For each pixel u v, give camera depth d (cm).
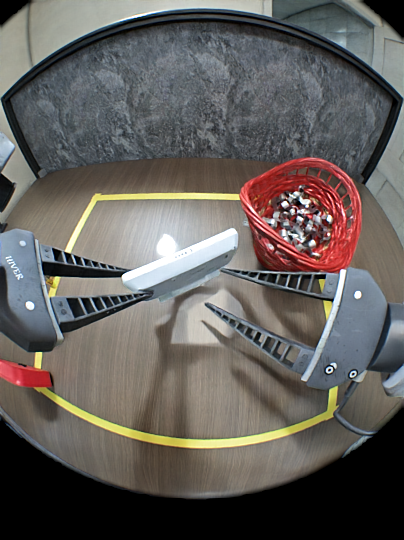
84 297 10.2
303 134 49.6
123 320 26.7
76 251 36.3
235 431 11.9
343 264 19.3
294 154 57.3
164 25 23.7
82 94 39.2
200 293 30.6
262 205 39.1
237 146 58.1
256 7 30.1
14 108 32.1
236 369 20.9
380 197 65.6
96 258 35.3
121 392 17.1
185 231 40.3
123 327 25.8
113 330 25.2
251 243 37.7
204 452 8.4
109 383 17.9
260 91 40.3
